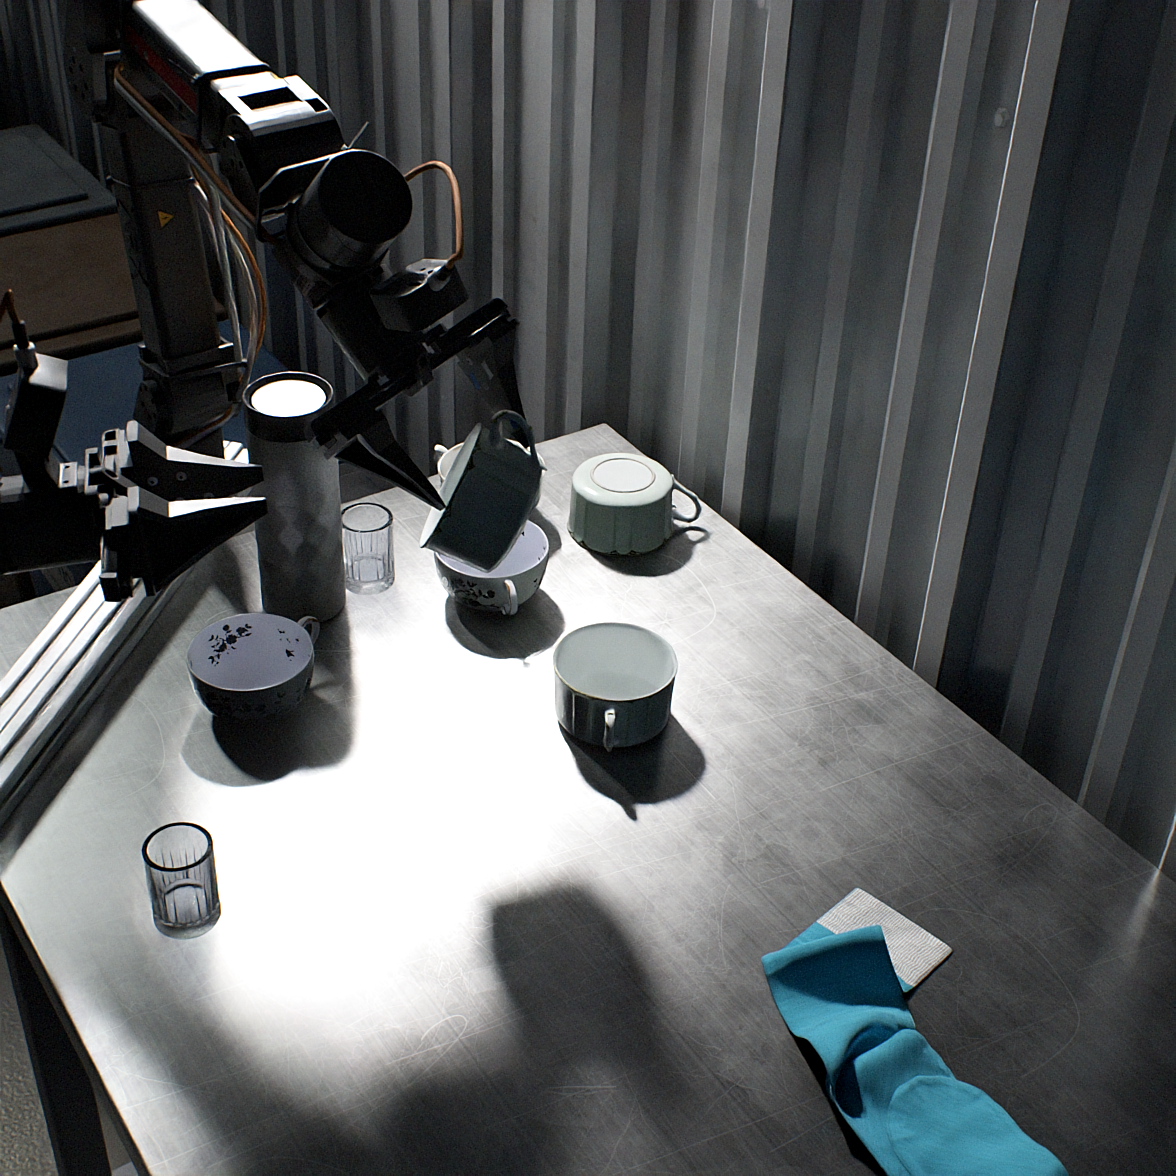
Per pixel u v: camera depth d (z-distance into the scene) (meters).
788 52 1.318
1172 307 1.106
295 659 1.356
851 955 1.122
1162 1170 1.025
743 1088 1.063
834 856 1.227
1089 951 1.163
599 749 1.312
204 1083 1.053
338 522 1.394
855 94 1.288
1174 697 1.208
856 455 1.430
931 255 1.271
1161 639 1.195
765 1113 1.049
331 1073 1.062
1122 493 1.191
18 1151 2.053
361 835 1.229
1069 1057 1.090
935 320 1.295
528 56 1.677
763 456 1.530
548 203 1.716
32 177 2.789
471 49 1.764
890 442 1.377
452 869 1.205
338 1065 1.067
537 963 1.139
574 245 1.671
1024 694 1.332
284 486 1.340
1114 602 1.230
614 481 1.515
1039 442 1.245
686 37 1.454
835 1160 1.023
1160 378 1.132
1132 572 1.206
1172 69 1.043
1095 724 1.285
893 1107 1.045
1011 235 1.178
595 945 1.153
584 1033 1.093
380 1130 1.030
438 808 1.254
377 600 1.455
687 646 1.418
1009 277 1.192
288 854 1.212
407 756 1.298
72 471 1.014
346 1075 1.061
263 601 1.429
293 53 2.144
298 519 1.360
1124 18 1.070
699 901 1.188
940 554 1.345
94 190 2.780
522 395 1.902
